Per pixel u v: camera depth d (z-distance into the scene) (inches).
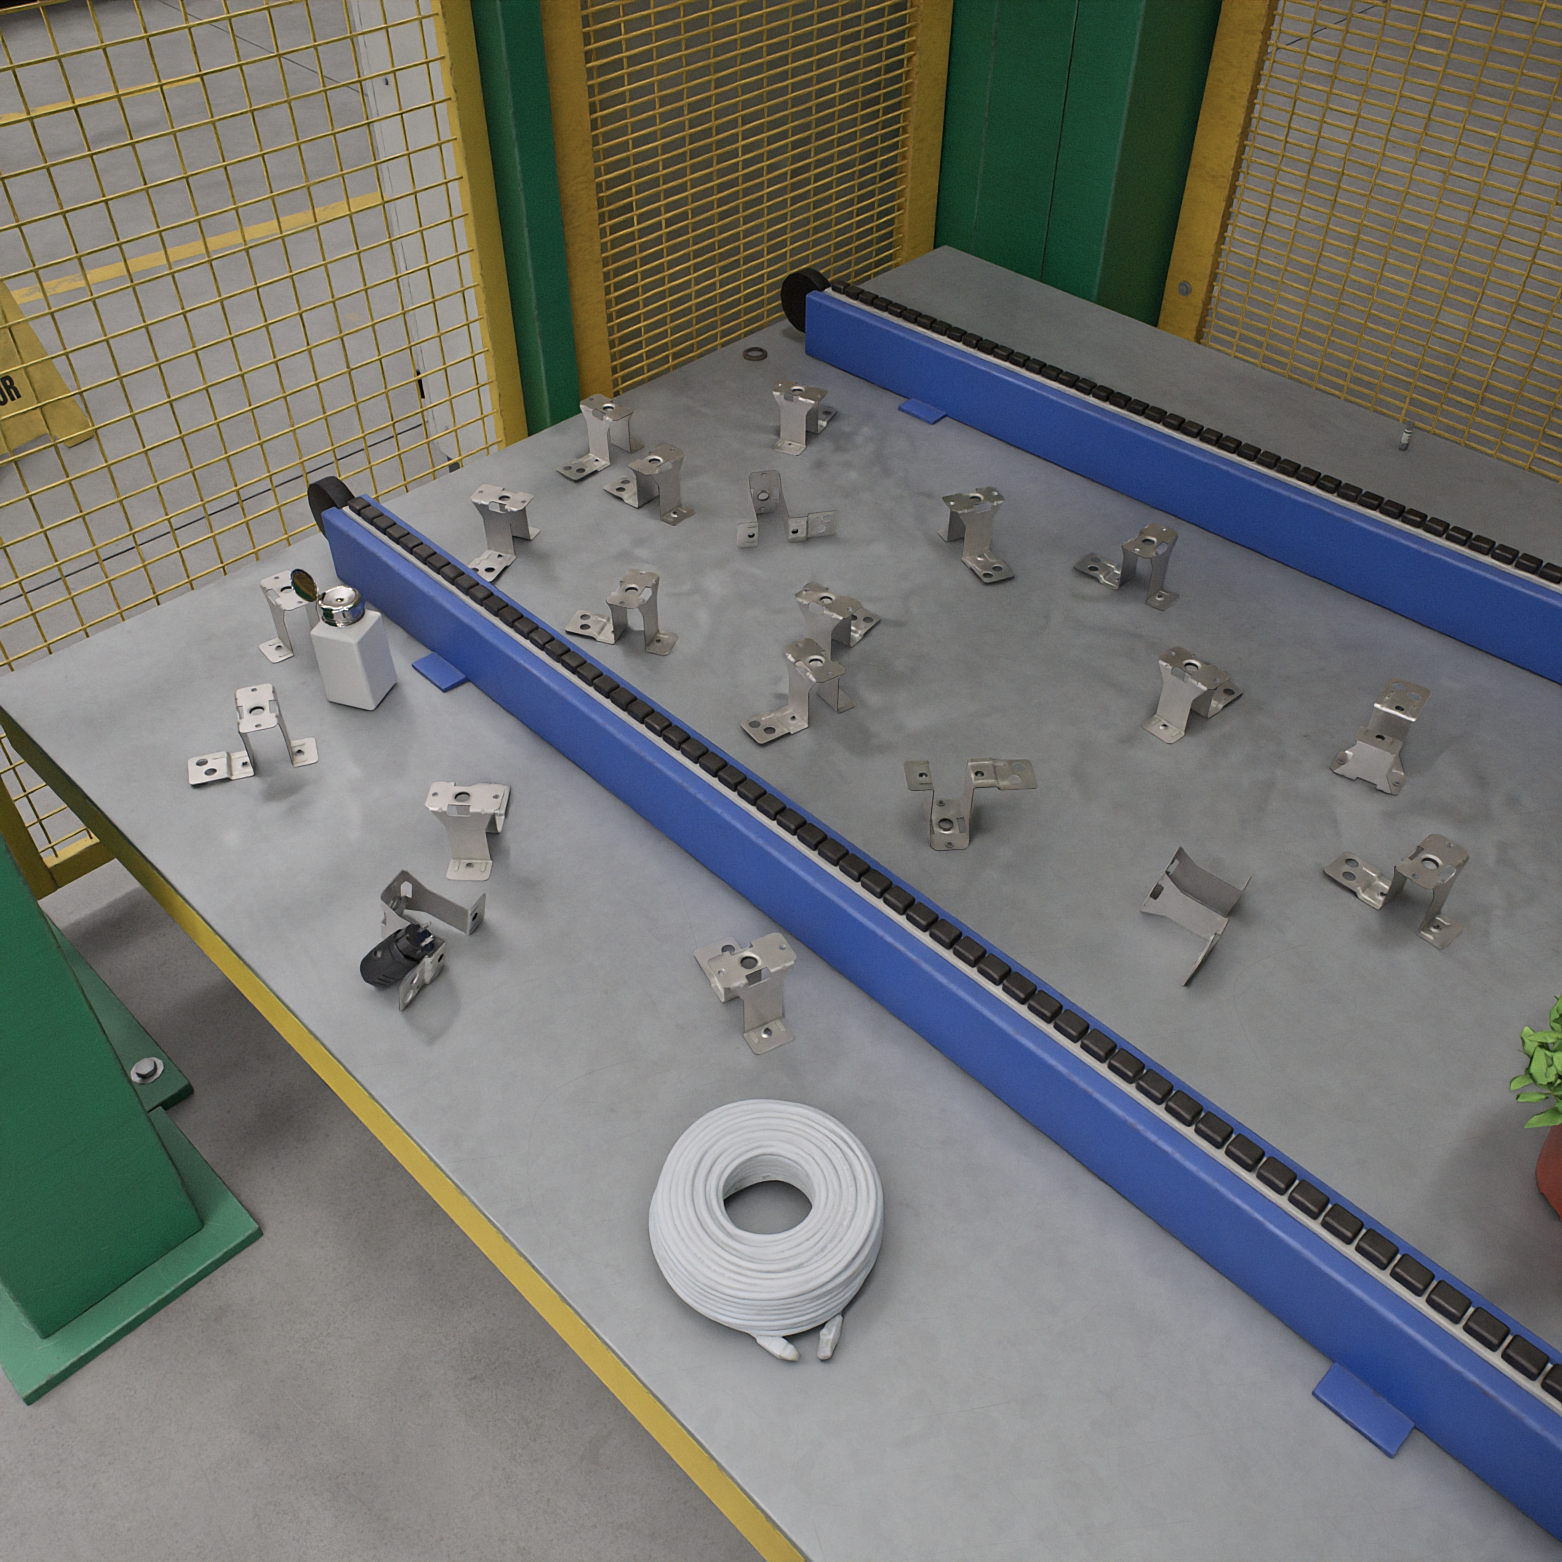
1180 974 50.31
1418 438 76.01
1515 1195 44.26
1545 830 55.42
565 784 57.05
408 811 55.93
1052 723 59.76
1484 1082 47.19
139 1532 54.00
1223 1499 37.88
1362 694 61.15
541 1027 48.58
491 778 57.28
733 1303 39.74
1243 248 134.32
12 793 82.00
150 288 127.48
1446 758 58.31
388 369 117.43
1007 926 51.85
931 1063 47.59
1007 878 53.52
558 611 65.12
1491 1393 36.38
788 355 82.42
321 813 55.84
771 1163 43.16
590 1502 54.71
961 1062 47.16
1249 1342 40.89
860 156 94.75
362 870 53.70
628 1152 45.16
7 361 103.75
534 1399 57.47
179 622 64.41
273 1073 68.48
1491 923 52.06
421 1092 46.73
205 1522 54.23
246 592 66.03
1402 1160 45.10
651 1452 56.02
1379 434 76.30
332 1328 59.55
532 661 56.93
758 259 92.69
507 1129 45.74
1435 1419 38.38
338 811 55.92
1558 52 172.51
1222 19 84.56
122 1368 58.38
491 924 51.83
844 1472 38.30
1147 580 66.96
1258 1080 47.18
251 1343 59.10
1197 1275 42.31
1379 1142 45.55
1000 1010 44.74
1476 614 62.50
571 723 56.17
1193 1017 48.99
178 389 114.86
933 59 88.79
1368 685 61.57
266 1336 59.31
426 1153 45.32
